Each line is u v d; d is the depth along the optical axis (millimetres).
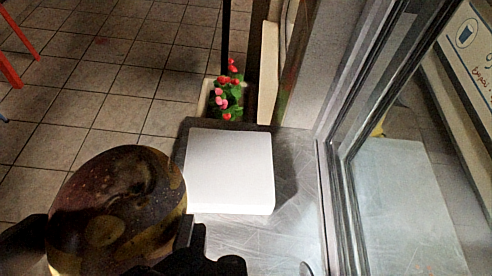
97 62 2176
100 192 142
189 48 2365
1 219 1443
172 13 2645
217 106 1379
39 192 1541
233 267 115
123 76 2110
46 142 1727
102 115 1883
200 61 2280
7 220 1443
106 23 2472
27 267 145
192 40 2433
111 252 136
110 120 1864
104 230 138
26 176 1589
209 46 2404
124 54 2254
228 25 1588
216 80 1450
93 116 1871
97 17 2512
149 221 145
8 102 1881
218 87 1443
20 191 1536
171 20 2579
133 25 2488
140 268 103
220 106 1267
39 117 1831
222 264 116
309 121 649
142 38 2391
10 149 1681
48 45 2245
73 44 2277
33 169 1617
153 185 153
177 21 2578
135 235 141
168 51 2321
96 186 144
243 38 2509
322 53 510
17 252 138
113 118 1876
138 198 145
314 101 600
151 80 2111
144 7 2664
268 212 526
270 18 1646
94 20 2483
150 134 1826
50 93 1956
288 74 639
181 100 2019
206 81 1566
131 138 1794
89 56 2207
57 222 142
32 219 151
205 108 1553
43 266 1335
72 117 1852
